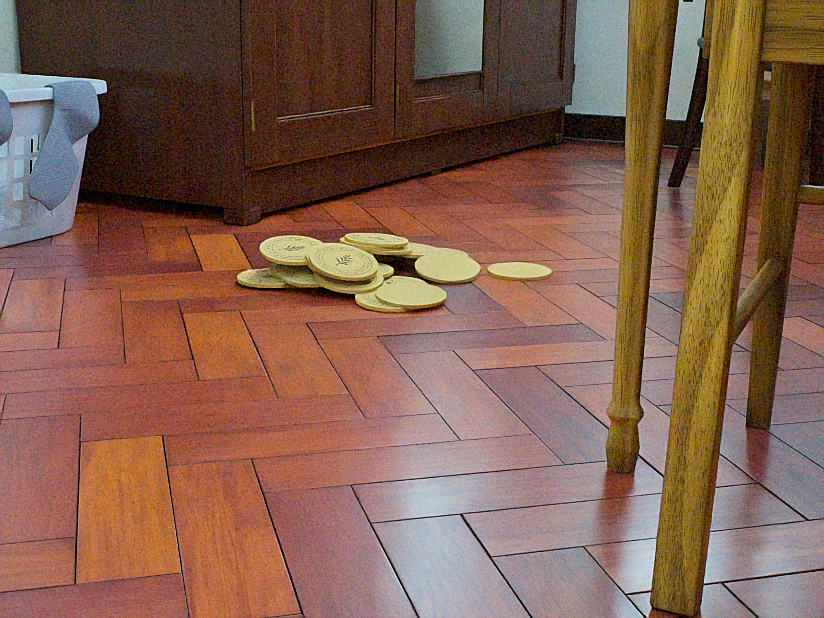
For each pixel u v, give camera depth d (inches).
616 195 98.10
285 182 86.75
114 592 32.35
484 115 111.37
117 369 51.23
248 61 79.06
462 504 38.30
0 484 39.23
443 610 31.70
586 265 72.49
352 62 90.57
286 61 83.07
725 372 30.57
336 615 31.35
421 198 95.10
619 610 31.86
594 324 59.50
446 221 85.63
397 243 69.22
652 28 36.55
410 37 97.05
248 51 78.87
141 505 37.82
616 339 39.99
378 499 38.57
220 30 79.60
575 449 43.09
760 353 44.65
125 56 84.51
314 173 89.92
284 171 86.43
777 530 36.79
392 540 35.69
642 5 36.47
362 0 90.50
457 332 57.72
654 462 41.98
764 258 43.67
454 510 37.84
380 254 68.63
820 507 38.50
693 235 30.15
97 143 87.91
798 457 42.68
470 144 112.54
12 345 54.41
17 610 31.33
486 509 37.95
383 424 45.25
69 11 86.31
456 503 38.36
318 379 50.35
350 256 65.12
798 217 89.54
